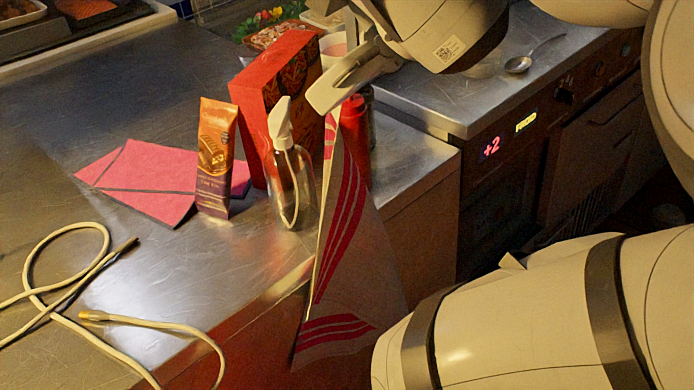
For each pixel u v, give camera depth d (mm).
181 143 1152
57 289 860
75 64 1508
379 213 940
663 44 153
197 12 3431
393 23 493
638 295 250
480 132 1100
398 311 1003
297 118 992
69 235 956
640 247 273
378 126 1132
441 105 1087
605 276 269
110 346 766
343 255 901
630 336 247
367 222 881
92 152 1156
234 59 1445
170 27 1655
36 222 993
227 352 816
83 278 873
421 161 1026
